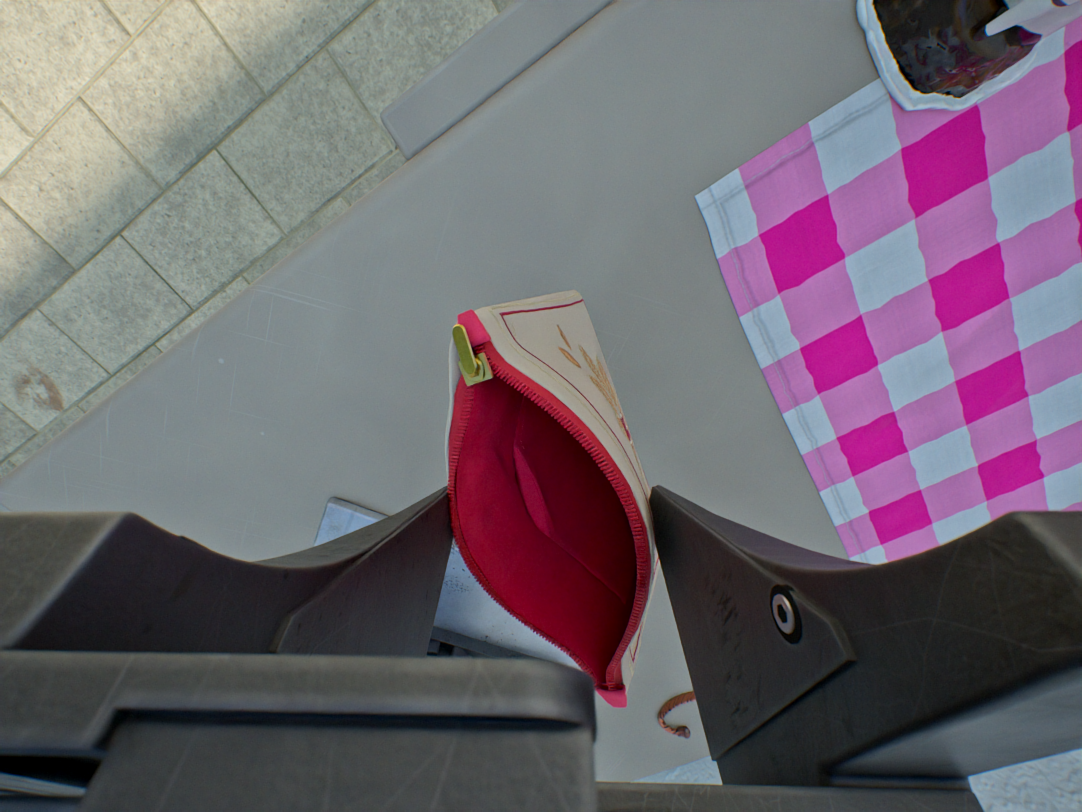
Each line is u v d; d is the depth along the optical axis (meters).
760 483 0.283
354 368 0.249
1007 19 0.153
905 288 0.230
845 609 0.056
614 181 0.210
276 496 0.286
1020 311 0.235
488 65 0.203
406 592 0.105
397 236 0.220
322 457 0.274
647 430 0.266
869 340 0.242
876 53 0.186
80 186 0.698
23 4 0.604
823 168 0.207
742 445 0.271
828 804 0.060
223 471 0.278
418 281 0.229
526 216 0.216
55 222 0.721
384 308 0.235
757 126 0.200
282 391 0.255
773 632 0.072
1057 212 0.215
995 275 0.227
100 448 0.271
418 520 0.112
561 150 0.204
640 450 0.272
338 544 0.089
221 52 0.627
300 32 0.617
